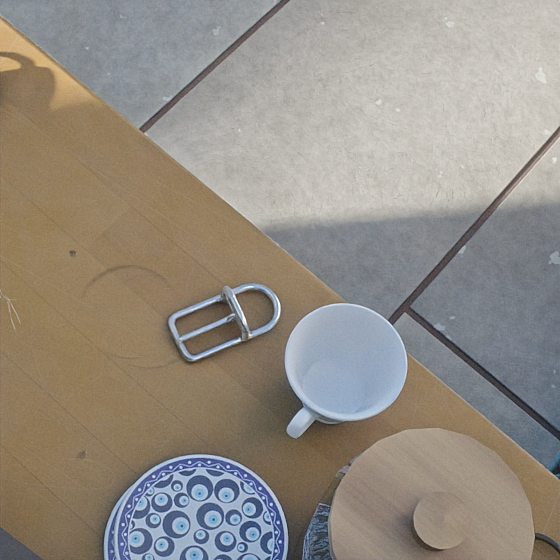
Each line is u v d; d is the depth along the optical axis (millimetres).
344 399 775
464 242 1832
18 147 831
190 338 784
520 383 1751
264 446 769
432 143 1887
